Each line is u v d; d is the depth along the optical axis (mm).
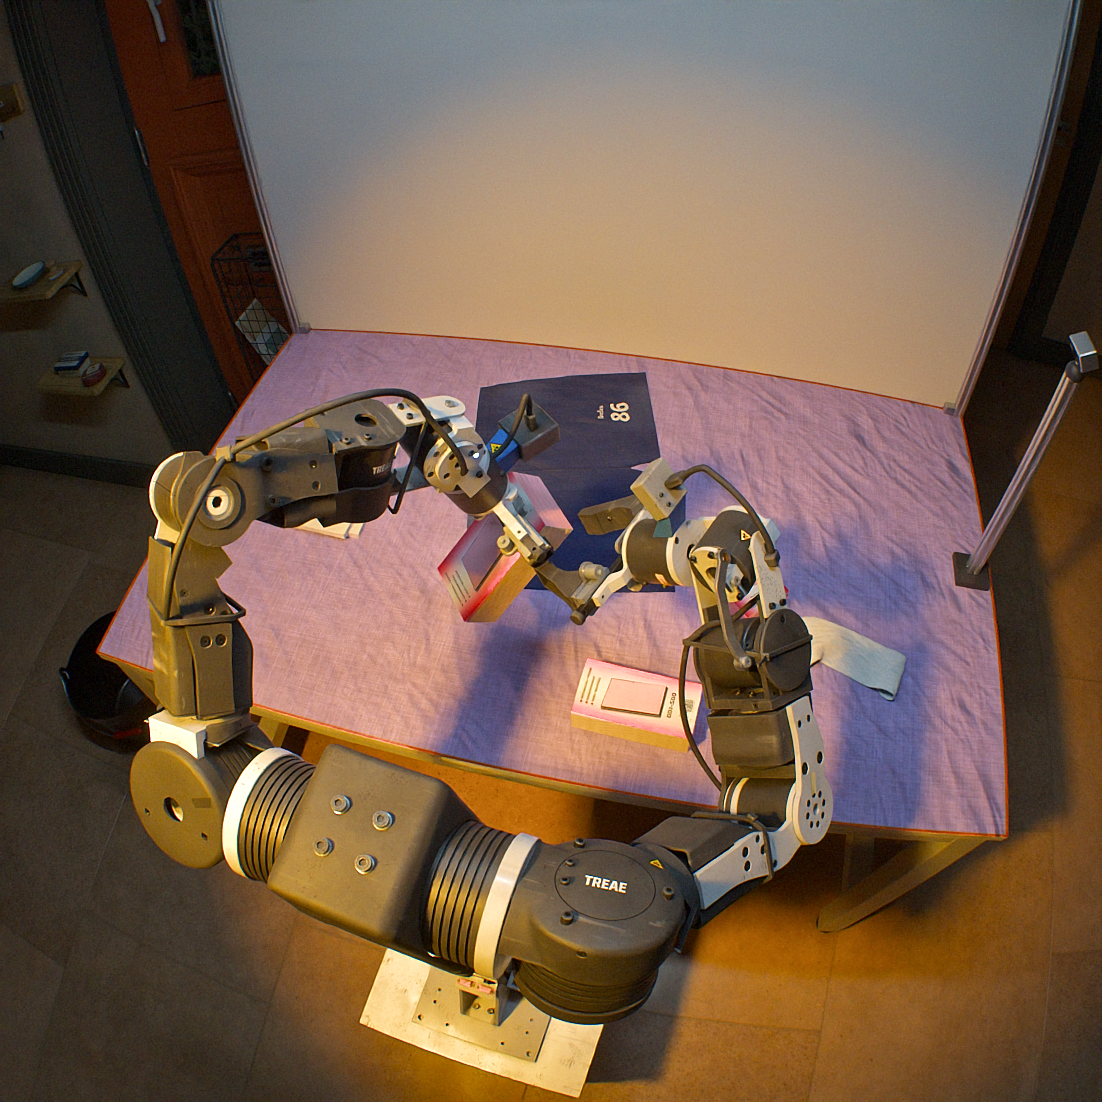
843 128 930
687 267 1204
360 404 562
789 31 831
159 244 1676
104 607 2040
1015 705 1736
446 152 1115
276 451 477
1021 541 2067
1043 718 1703
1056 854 1468
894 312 1159
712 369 1350
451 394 1331
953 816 828
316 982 1404
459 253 1278
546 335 1390
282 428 441
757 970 1403
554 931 395
